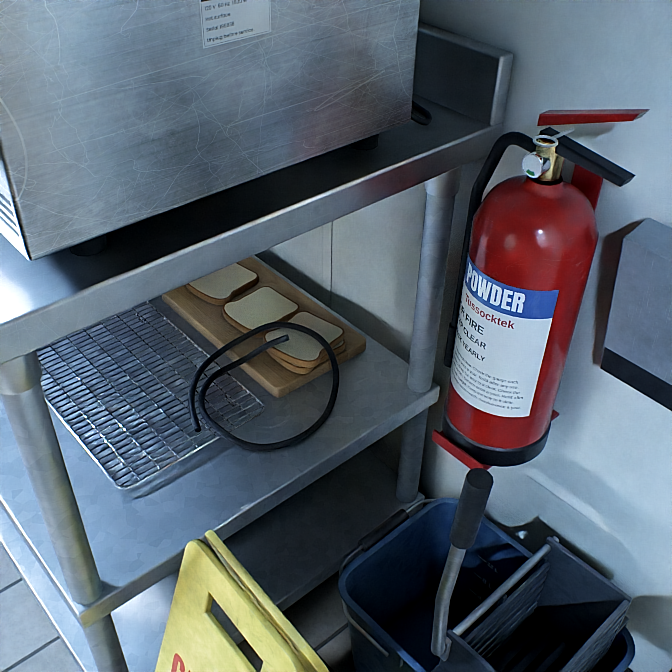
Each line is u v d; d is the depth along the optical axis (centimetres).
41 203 64.3
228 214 79.5
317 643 138.5
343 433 119.0
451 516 134.6
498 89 94.9
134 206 70.7
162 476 111.6
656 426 101.0
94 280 69.9
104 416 118.4
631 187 89.7
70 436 117.4
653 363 91.9
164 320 137.5
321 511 142.0
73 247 72.4
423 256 111.2
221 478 111.5
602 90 87.5
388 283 133.0
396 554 130.2
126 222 71.0
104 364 130.5
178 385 124.2
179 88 67.8
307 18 73.4
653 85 82.6
